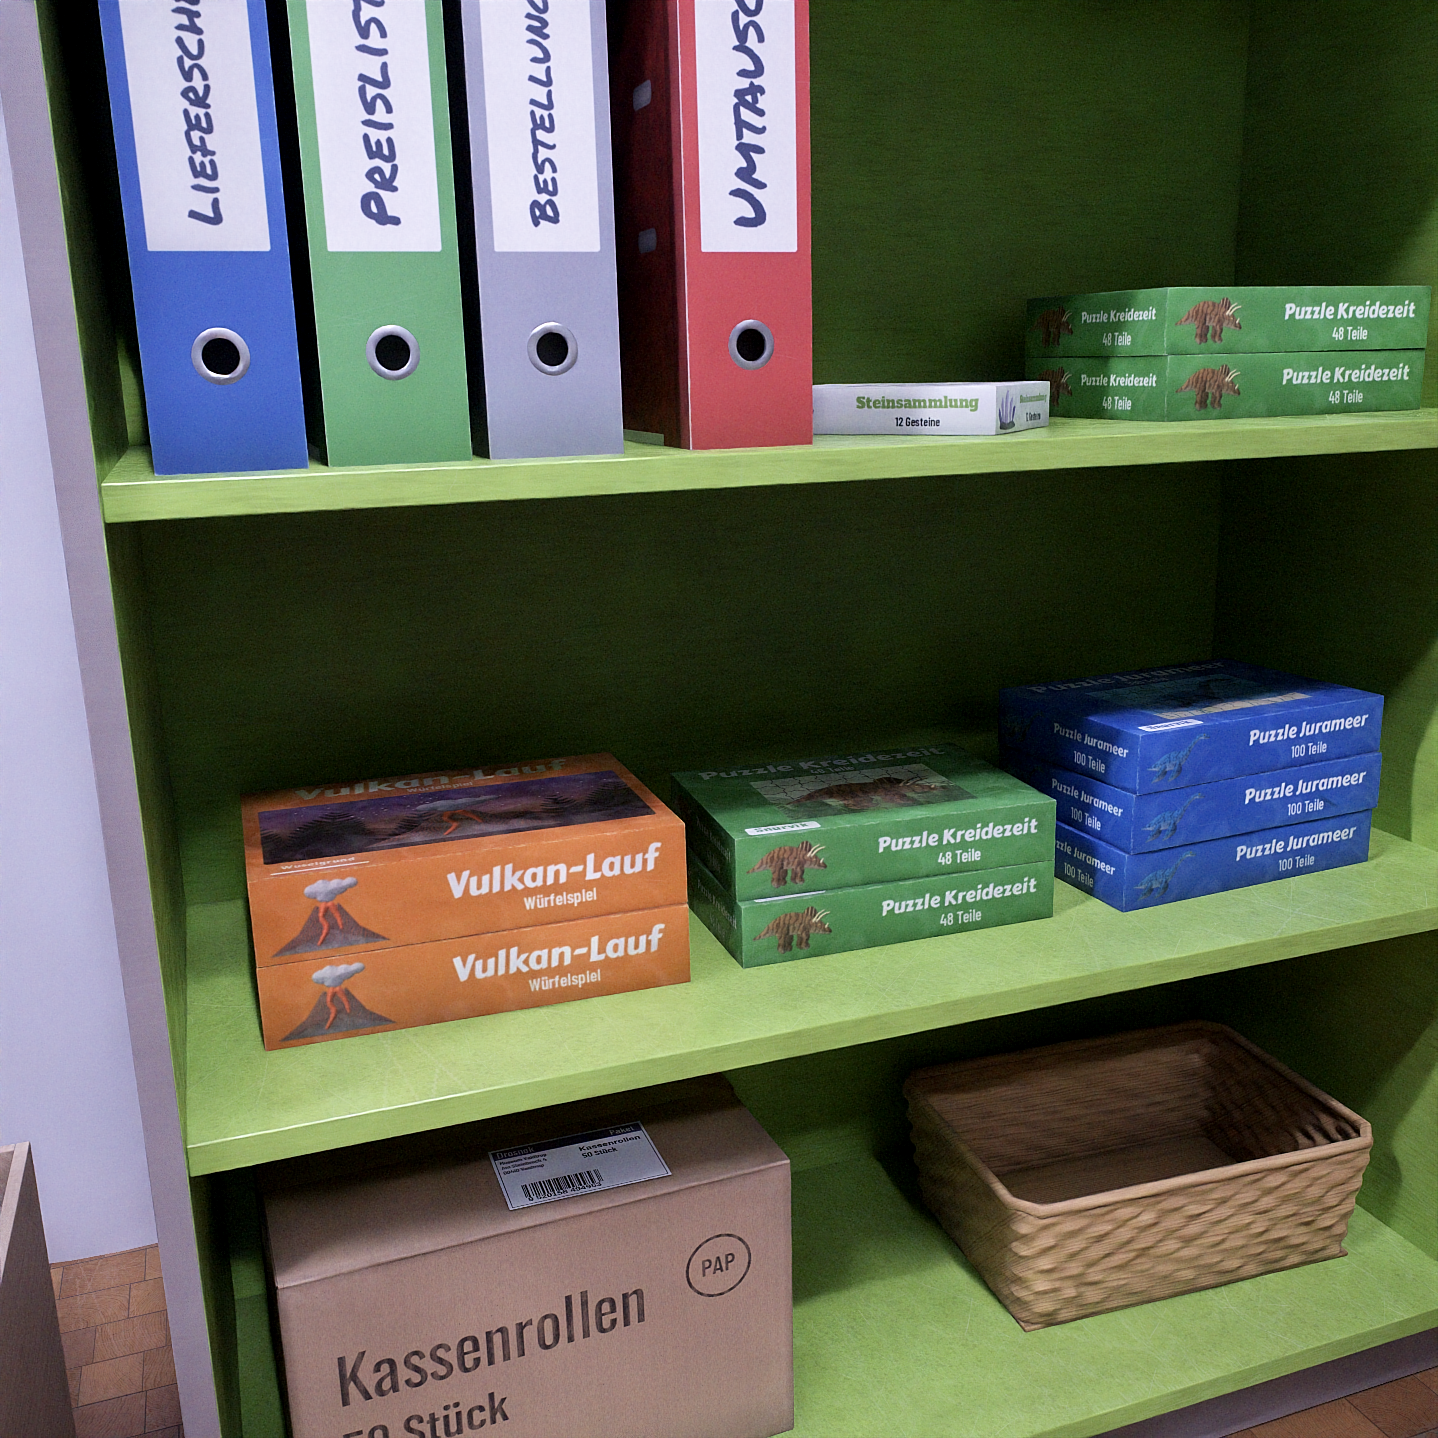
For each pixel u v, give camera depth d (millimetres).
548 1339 934
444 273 744
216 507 696
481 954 895
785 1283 998
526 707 1165
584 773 1040
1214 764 1047
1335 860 1121
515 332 764
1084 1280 1122
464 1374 916
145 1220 1430
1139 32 1221
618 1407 967
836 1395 1063
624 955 927
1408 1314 1136
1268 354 1013
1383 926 1030
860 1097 1365
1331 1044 1293
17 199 631
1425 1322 1142
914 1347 1113
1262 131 1254
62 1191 1396
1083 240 1246
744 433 820
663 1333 968
